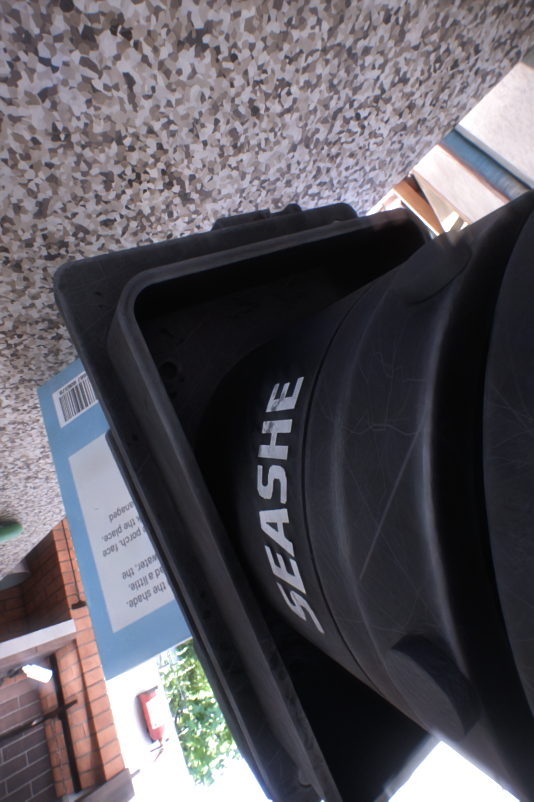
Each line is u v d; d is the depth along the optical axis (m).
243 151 0.210
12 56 0.144
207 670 0.090
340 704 0.076
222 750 7.245
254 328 0.081
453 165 0.618
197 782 6.581
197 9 0.155
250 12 0.163
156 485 0.069
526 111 0.335
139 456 0.069
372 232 0.078
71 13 0.142
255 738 0.070
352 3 0.176
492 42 0.220
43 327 0.247
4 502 0.403
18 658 2.009
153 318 0.073
